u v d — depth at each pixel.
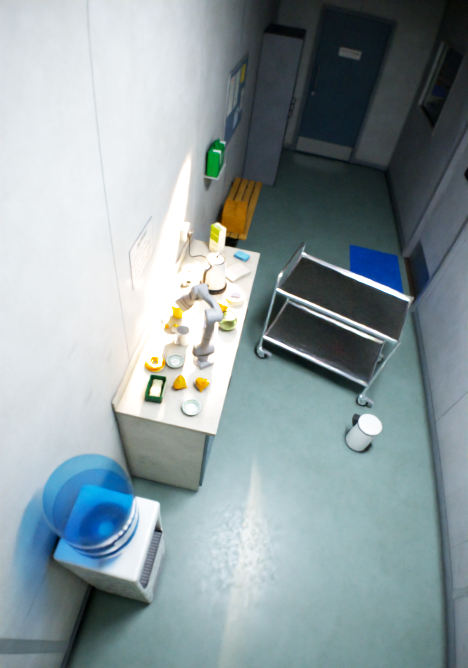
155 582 2.058
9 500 1.057
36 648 1.433
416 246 4.334
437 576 2.358
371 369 3.055
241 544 2.378
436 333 3.309
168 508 2.465
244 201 4.027
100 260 1.330
